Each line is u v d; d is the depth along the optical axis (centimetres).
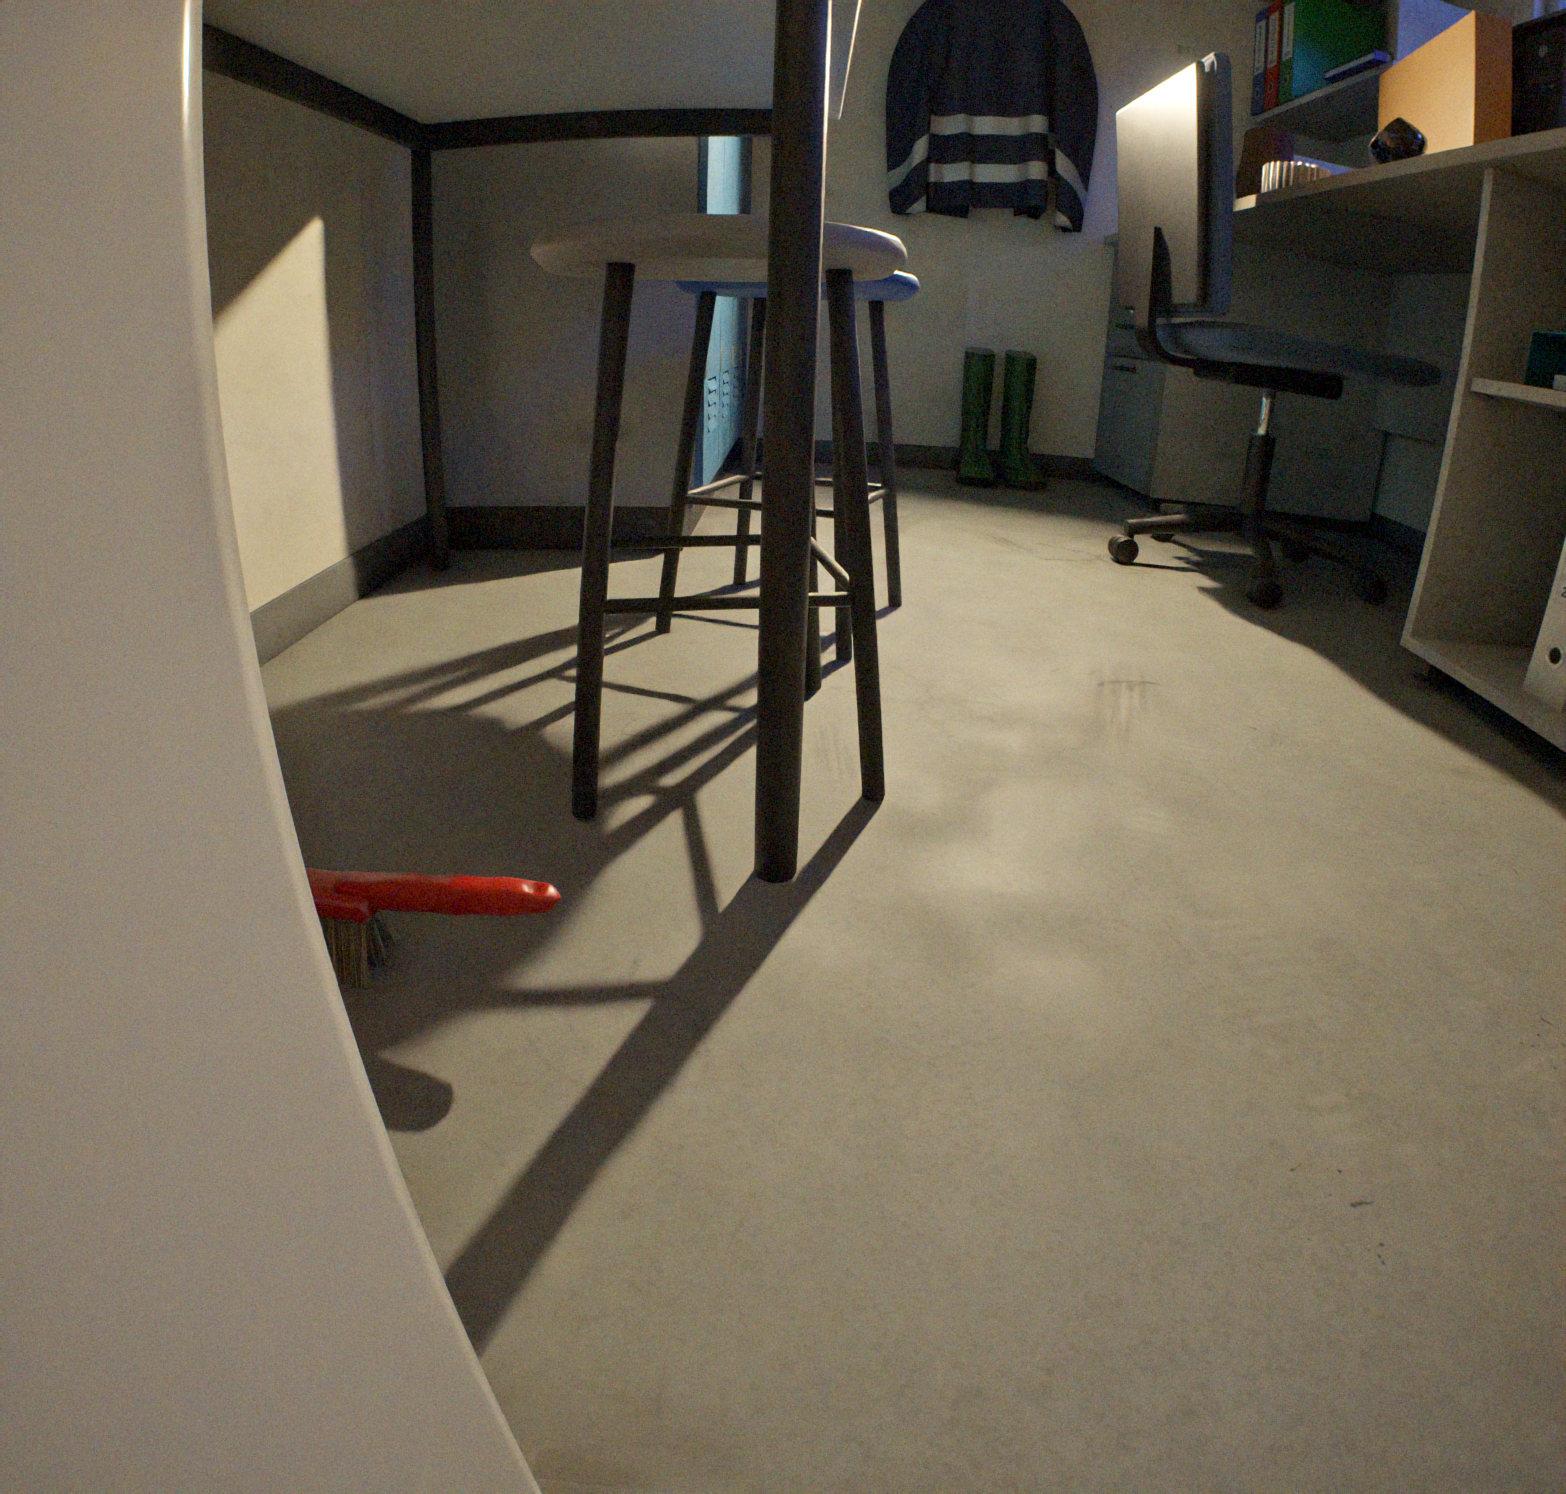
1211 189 118.2
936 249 235.1
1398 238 141.9
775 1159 42.2
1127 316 221.0
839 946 58.3
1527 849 69.4
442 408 144.0
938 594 135.4
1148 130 132.2
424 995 51.6
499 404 143.8
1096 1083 46.9
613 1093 45.7
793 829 63.5
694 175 128.0
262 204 88.9
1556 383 84.6
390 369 130.9
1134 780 81.1
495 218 130.6
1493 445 98.6
